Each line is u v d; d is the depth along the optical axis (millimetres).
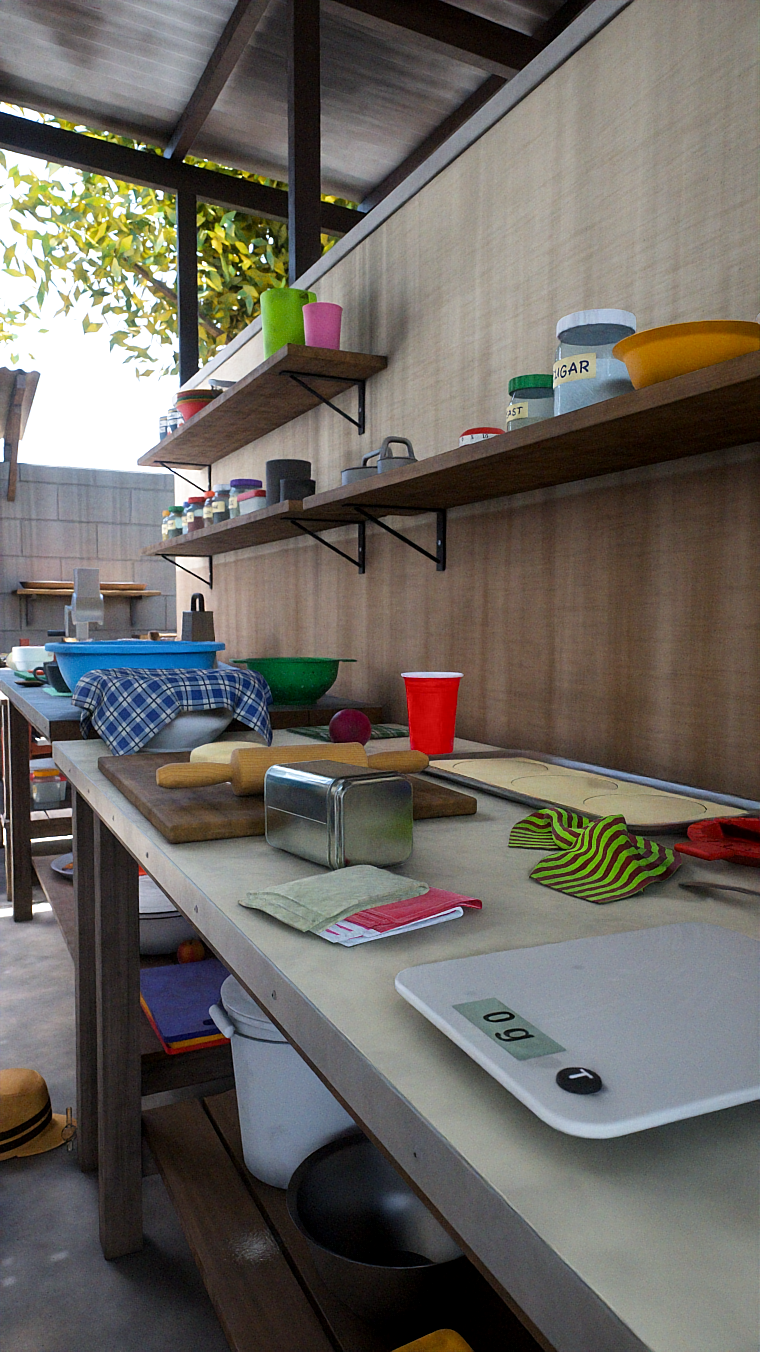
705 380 800
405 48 2775
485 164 1500
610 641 1254
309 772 773
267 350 1971
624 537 1223
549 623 1376
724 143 1058
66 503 5978
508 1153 356
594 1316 282
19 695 2093
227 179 3407
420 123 3155
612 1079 376
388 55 2788
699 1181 339
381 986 515
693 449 1068
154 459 2895
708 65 1077
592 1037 413
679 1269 294
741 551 1048
